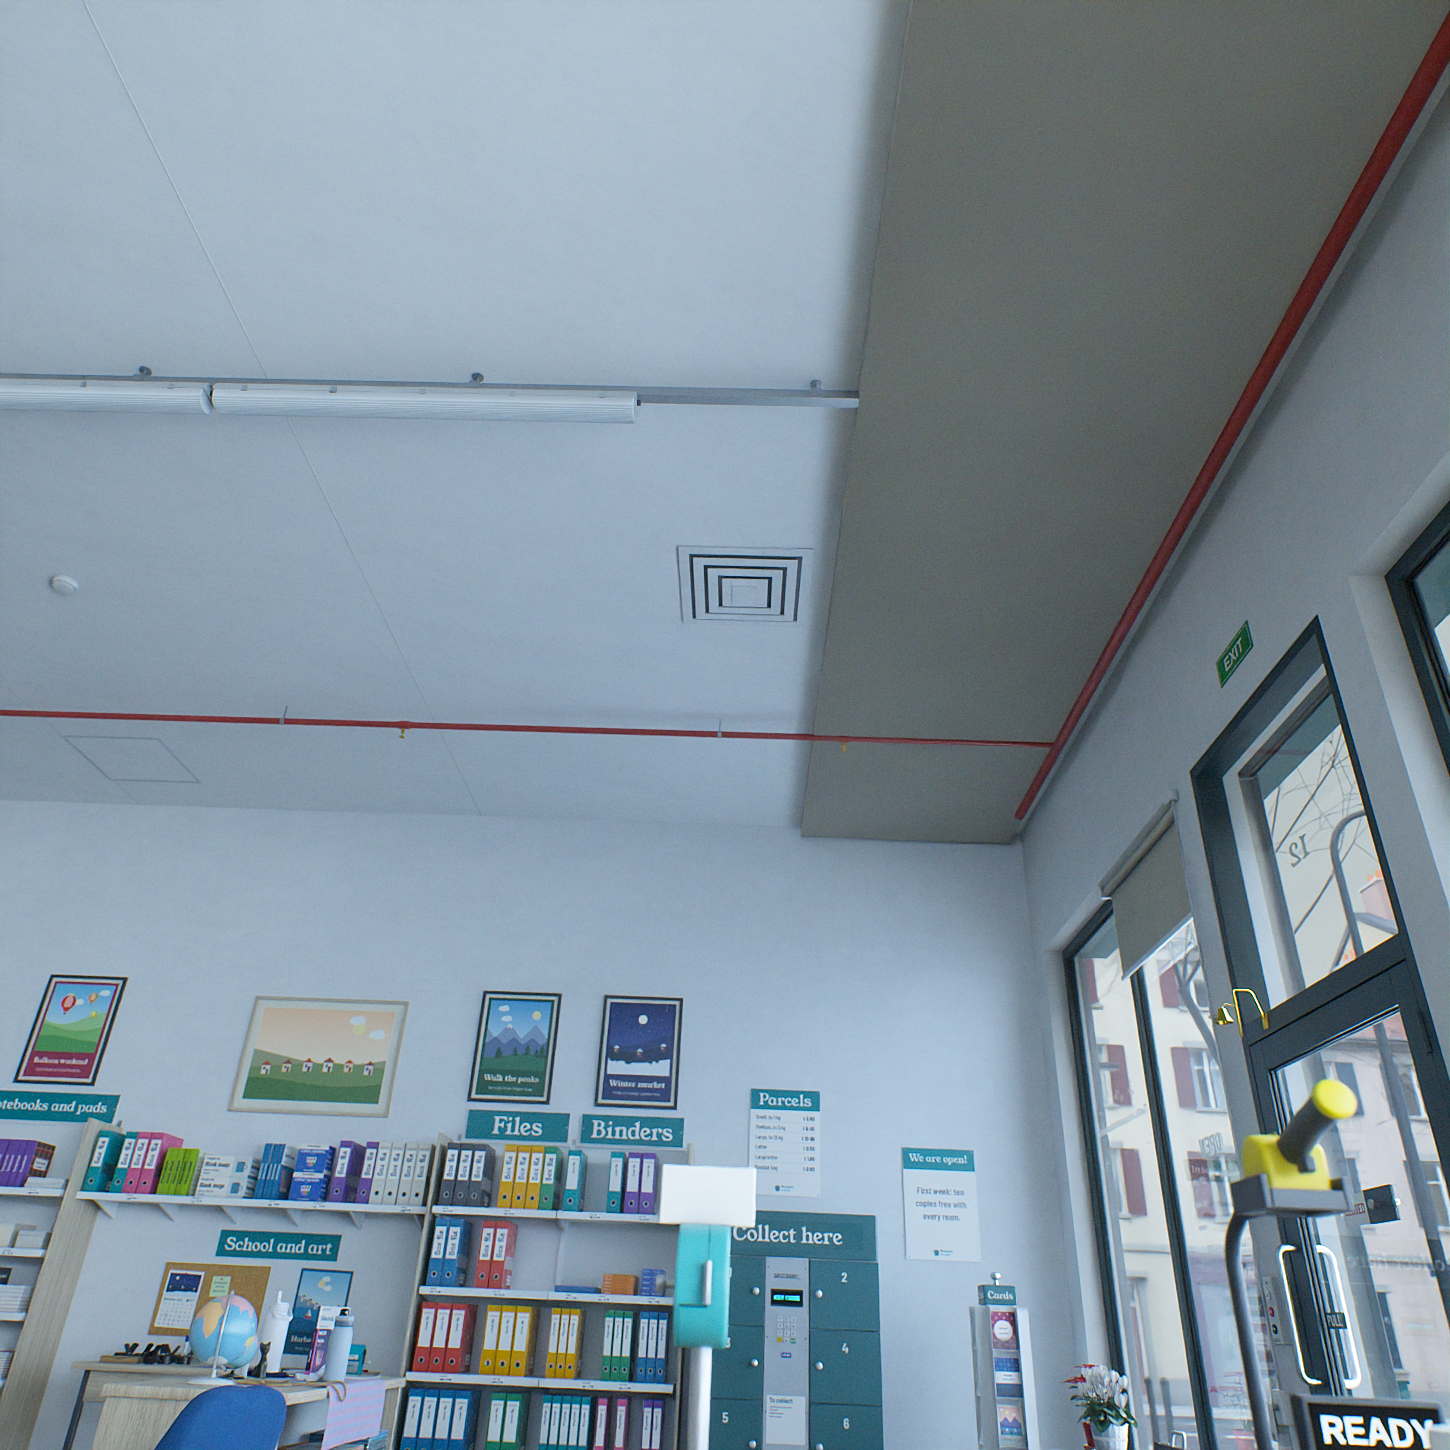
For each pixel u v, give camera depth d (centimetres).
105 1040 670.1
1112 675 554.8
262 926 707.2
